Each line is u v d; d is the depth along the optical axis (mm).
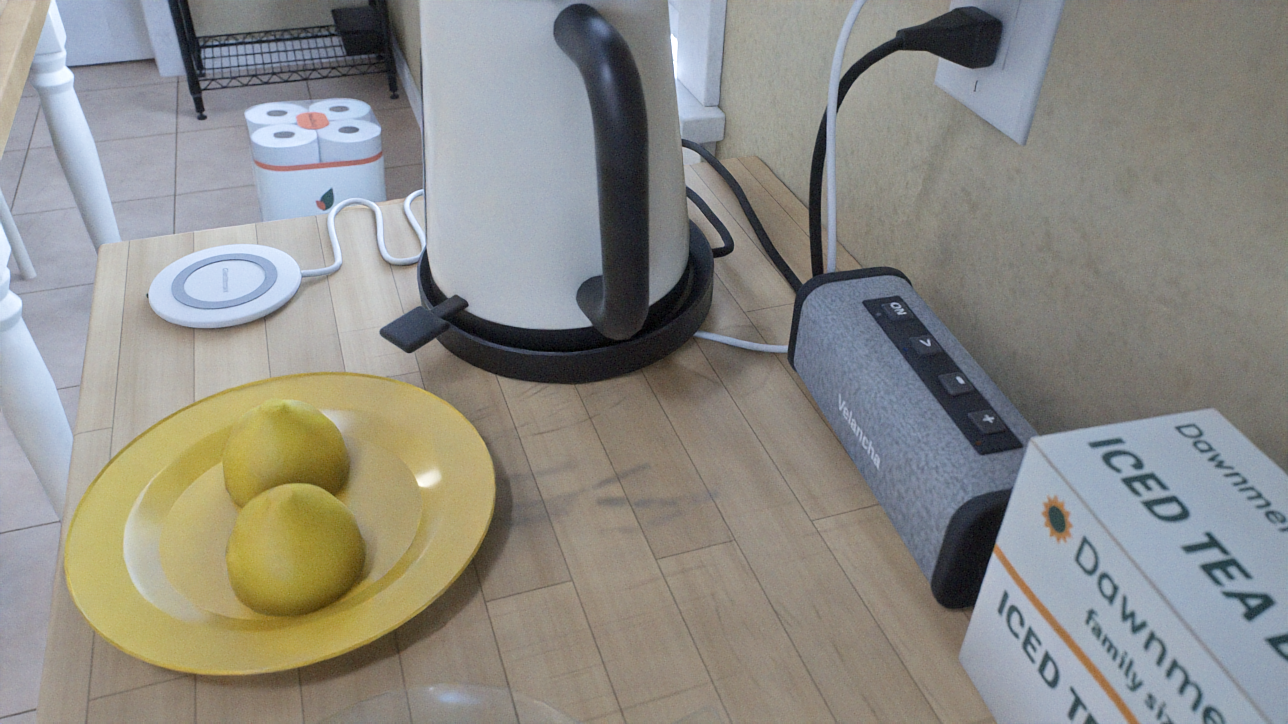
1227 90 394
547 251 530
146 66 3233
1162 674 309
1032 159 507
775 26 744
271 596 429
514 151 501
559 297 546
